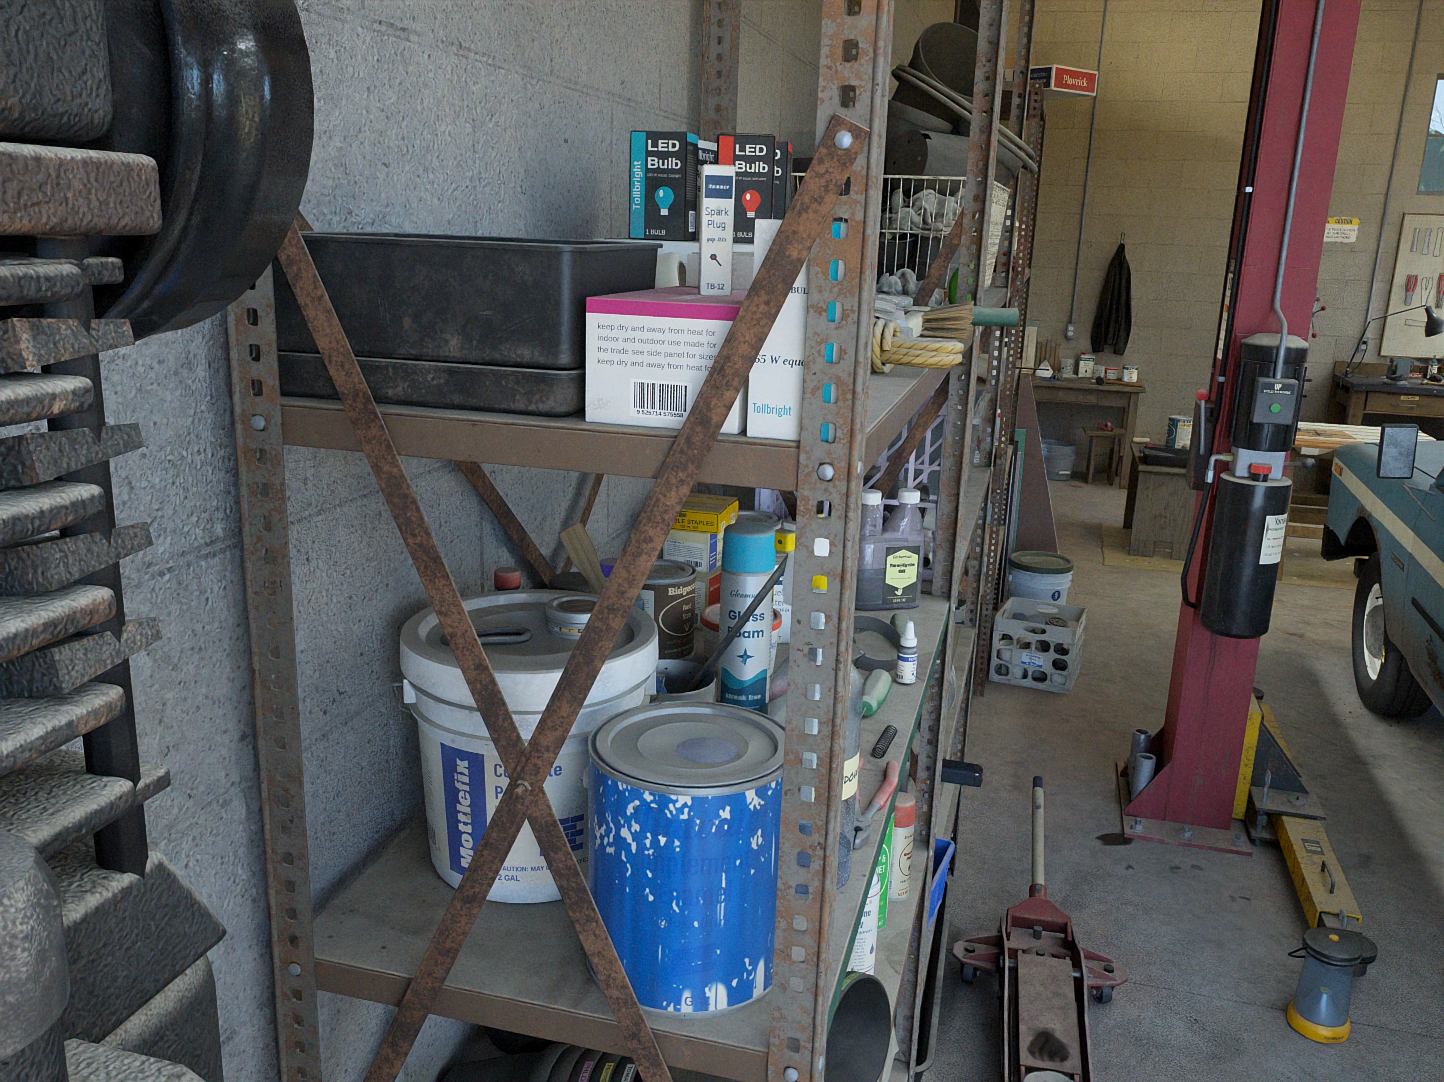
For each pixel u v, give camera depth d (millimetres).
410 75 1107
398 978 973
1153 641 5594
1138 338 9208
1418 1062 2770
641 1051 920
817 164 724
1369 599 4955
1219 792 3772
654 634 1096
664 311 798
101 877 200
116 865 202
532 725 1017
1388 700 4618
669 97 1823
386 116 1075
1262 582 3399
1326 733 4613
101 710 188
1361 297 8743
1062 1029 2613
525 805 890
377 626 1149
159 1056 214
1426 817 3962
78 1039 188
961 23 7382
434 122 1157
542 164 1406
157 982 212
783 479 787
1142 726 4617
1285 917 3345
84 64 171
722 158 1354
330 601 1067
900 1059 2267
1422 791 4151
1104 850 3674
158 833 878
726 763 931
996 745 4398
